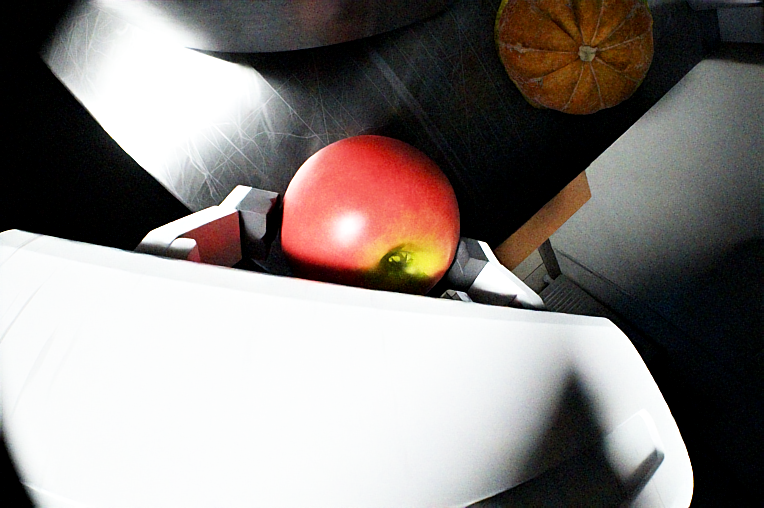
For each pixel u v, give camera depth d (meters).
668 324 0.695
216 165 0.082
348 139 0.071
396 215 0.061
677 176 0.358
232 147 0.082
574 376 0.051
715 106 0.197
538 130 0.126
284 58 0.071
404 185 0.062
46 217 0.342
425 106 0.102
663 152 0.353
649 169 0.417
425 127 0.108
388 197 0.060
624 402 0.052
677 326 0.650
